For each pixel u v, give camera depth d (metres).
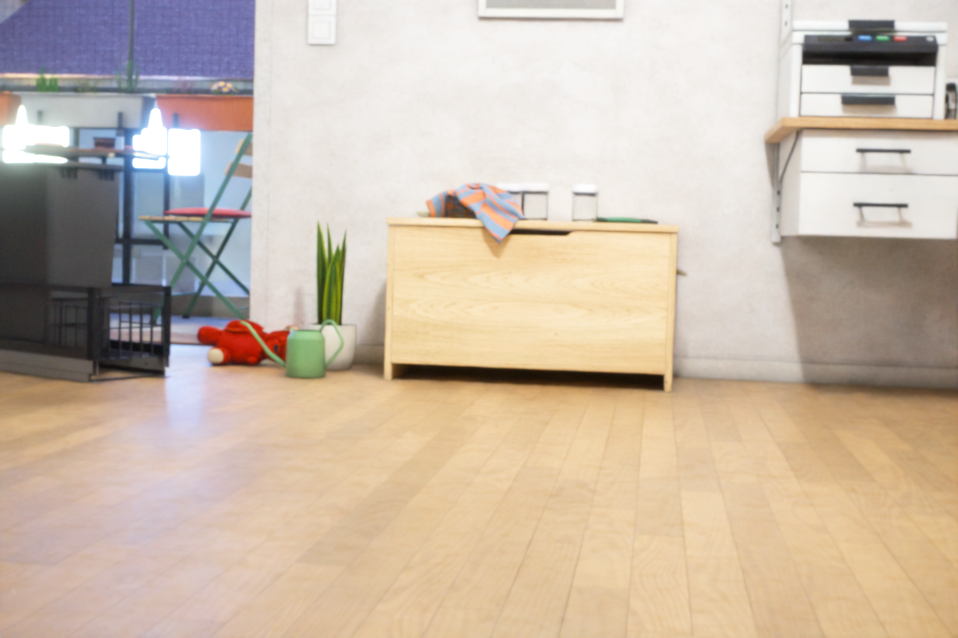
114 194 3.878
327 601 1.568
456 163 4.283
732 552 1.874
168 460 2.472
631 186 4.216
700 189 4.189
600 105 4.214
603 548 1.875
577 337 3.825
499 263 3.841
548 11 4.194
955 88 3.981
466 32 4.254
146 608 1.517
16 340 3.805
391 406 3.324
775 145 4.152
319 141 4.336
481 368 4.299
